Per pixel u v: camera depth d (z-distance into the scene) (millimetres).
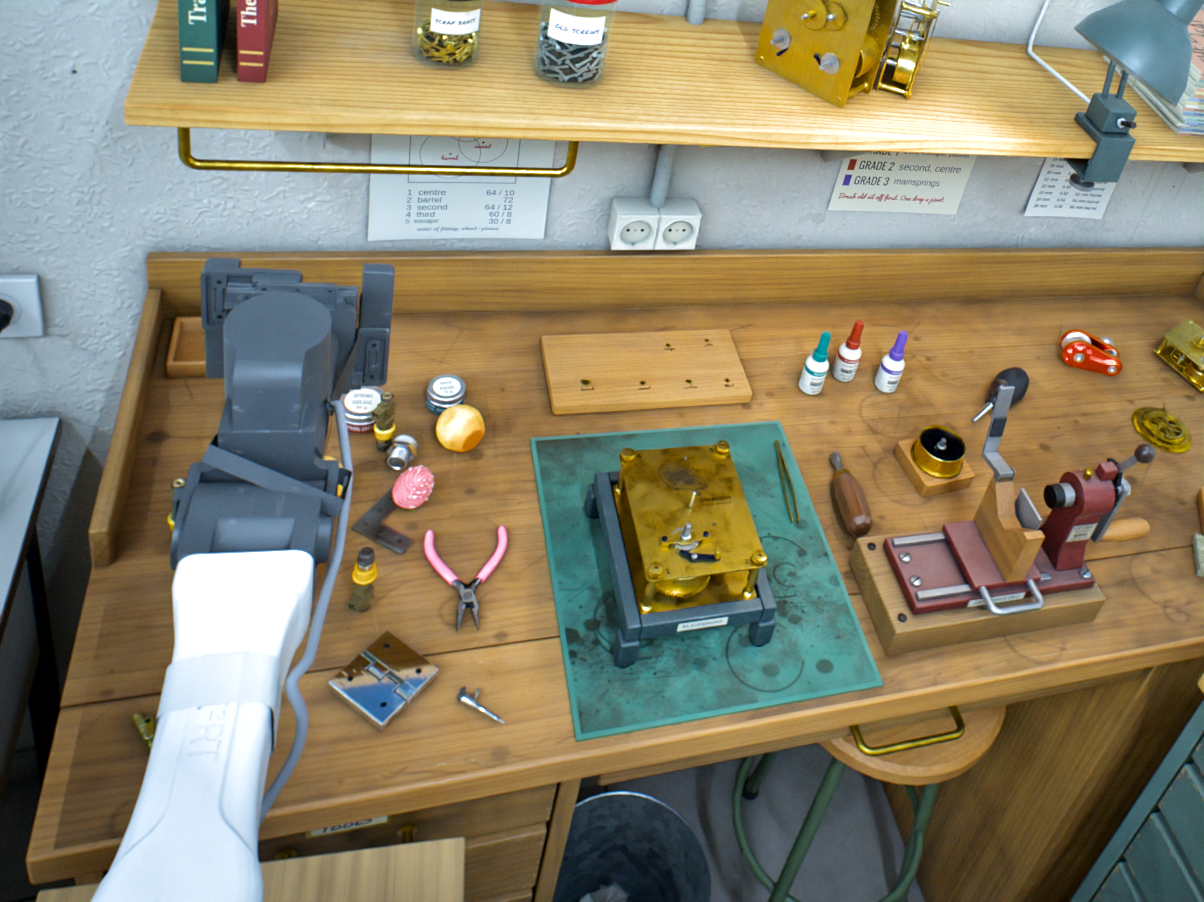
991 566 1208
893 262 1649
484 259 1407
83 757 896
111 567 1036
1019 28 1525
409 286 1392
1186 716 1457
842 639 1163
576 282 1475
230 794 497
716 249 1543
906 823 1896
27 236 1224
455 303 1429
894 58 1369
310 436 649
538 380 1372
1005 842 1625
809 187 1553
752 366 1491
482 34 1177
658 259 1500
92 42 1138
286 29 1087
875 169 1574
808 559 1240
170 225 1272
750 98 1204
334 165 1039
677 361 1440
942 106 1305
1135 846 1357
